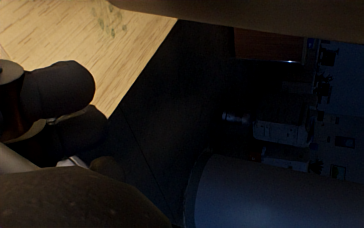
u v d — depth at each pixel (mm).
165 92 2430
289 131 5745
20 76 58
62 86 62
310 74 8289
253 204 2976
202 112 3302
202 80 3158
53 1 278
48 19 275
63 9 289
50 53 282
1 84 55
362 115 13030
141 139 2193
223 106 4021
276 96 6253
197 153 3348
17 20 249
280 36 3479
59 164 220
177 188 2962
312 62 8003
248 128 5816
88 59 327
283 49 3586
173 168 2801
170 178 2772
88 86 66
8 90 56
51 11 277
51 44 282
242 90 4889
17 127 60
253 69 5426
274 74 7927
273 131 5906
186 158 3065
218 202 3097
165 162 2623
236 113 3759
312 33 246
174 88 2572
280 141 6047
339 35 233
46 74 61
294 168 6301
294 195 2908
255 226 2961
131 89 1983
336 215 2734
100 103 355
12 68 60
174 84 2560
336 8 207
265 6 233
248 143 6040
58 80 62
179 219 3135
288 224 2840
